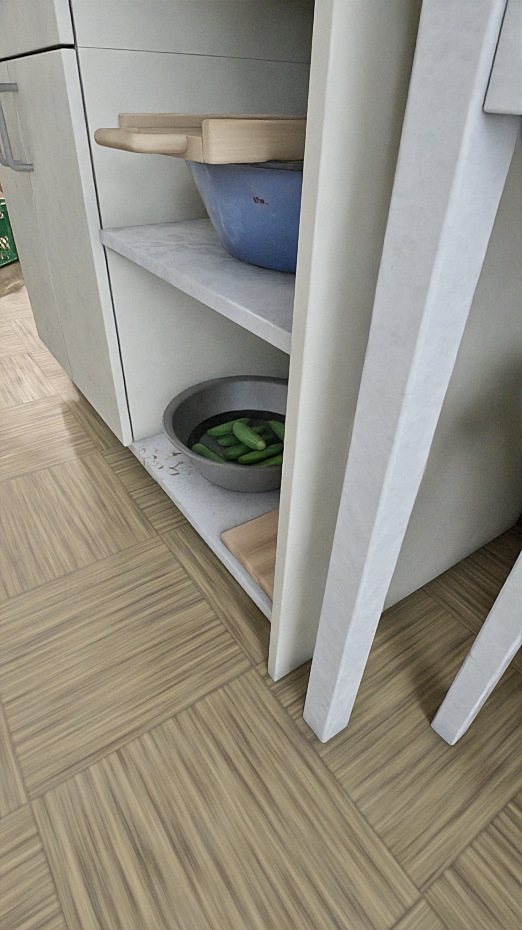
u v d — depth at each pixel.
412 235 0.255
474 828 0.519
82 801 0.530
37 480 0.970
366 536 0.376
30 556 0.811
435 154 0.230
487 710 0.624
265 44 0.668
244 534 0.688
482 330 0.488
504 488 0.766
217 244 0.617
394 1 0.261
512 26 0.188
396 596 0.740
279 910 0.461
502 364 0.549
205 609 0.738
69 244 0.769
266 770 0.562
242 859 0.493
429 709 0.624
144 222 0.705
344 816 0.526
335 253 0.331
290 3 0.658
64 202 0.721
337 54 0.259
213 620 0.723
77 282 0.800
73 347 0.976
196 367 0.890
